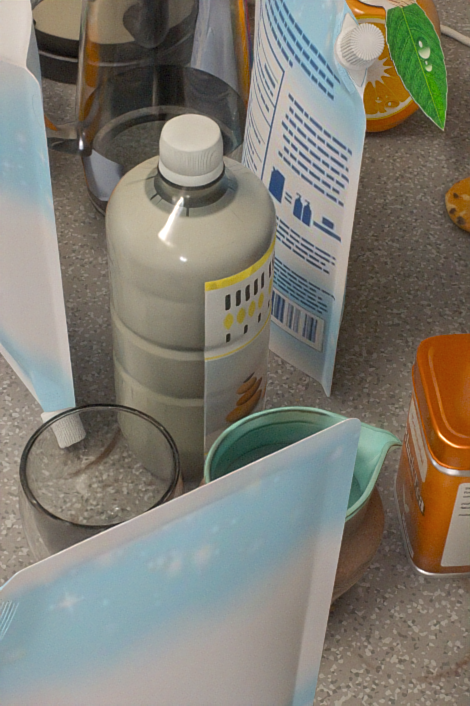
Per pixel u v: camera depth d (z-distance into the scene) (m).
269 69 0.776
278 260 0.824
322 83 0.723
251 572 0.523
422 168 1.006
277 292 0.841
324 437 0.505
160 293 0.688
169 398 0.747
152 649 0.510
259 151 0.805
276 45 0.764
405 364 0.879
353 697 0.724
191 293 0.685
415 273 0.934
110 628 0.494
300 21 0.735
